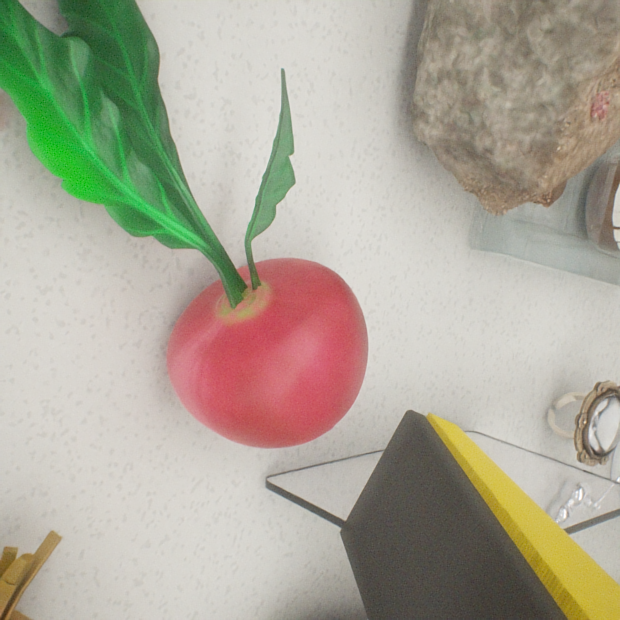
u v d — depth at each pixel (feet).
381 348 0.935
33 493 0.692
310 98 0.806
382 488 0.237
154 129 0.662
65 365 0.689
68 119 0.609
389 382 0.954
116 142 0.625
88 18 0.629
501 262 1.052
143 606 0.784
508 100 0.776
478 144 0.800
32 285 0.659
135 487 0.754
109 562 0.751
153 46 0.664
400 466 0.232
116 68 0.646
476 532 0.184
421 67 0.829
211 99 0.735
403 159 0.904
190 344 0.679
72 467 0.710
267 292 0.679
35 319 0.666
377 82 0.860
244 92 0.756
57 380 0.687
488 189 0.854
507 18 0.756
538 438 1.179
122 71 0.649
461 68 0.791
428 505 0.209
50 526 0.707
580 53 0.751
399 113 0.888
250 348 0.649
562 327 1.170
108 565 0.751
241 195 0.773
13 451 0.674
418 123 0.841
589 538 1.321
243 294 0.684
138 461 0.751
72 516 0.719
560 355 1.179
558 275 1.140
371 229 0.891
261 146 0.778
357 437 0.935
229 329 0.667
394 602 0.204
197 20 0.713
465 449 0.226
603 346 1.250
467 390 1.053
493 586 0.171
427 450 0.222
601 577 0.180
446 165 0.865
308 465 0.892
